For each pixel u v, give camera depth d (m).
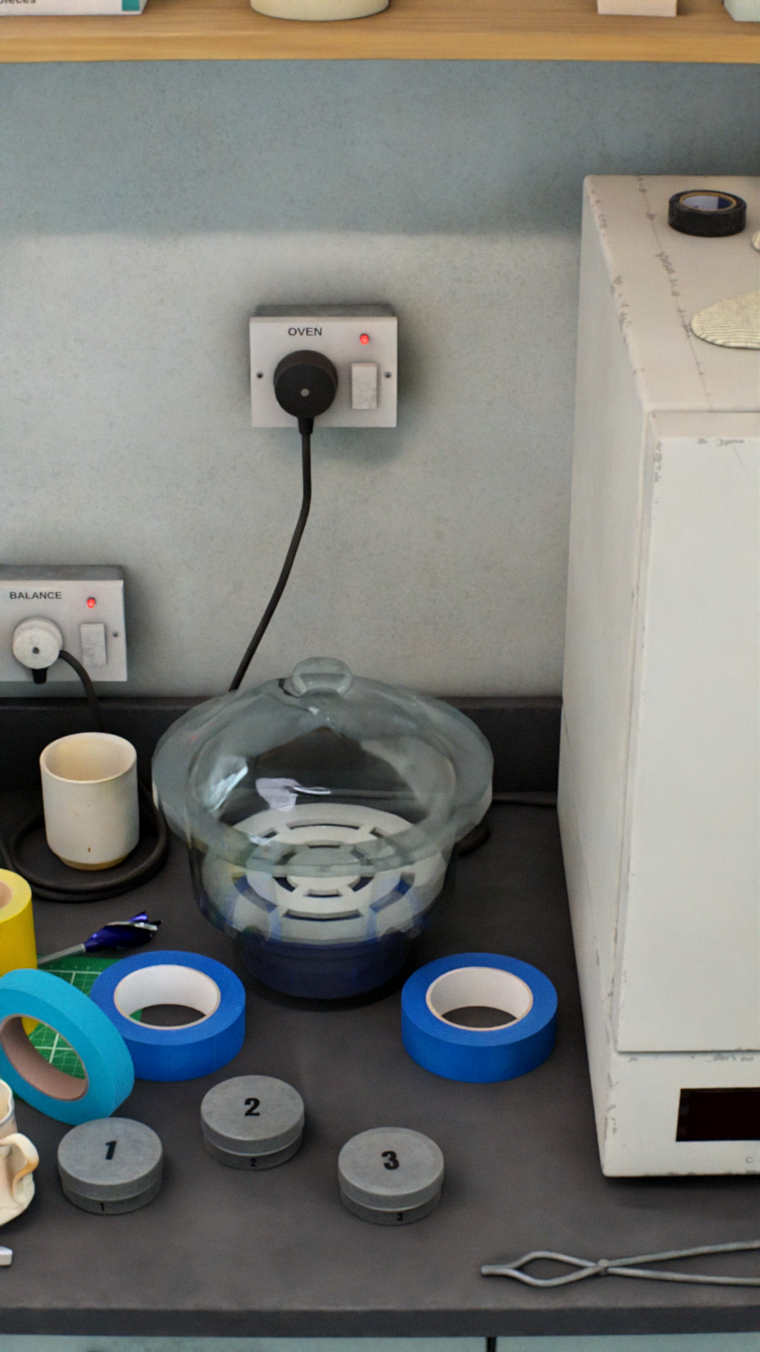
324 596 2.185
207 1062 1.896
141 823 2.209
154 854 2.126
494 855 2.167
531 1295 1.691
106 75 1.953
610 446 1.724
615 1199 1.778
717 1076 1.729
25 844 2.178
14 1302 1.681
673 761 1.599
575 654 2.008
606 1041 1.749
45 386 2.085
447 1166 1.810
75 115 1.969
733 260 1.747
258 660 2.215
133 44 1.716
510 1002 1.966
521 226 2.019
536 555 2.167
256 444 2.113
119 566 2.163
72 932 2.064
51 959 2.013
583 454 1.931
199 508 2.142
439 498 2.139
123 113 1.969
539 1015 1.910
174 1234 1.744
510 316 2.058
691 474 1.499
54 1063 1.908
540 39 1.717
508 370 2.081
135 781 2.129
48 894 2.099
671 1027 1.704
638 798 1.612
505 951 2.044
